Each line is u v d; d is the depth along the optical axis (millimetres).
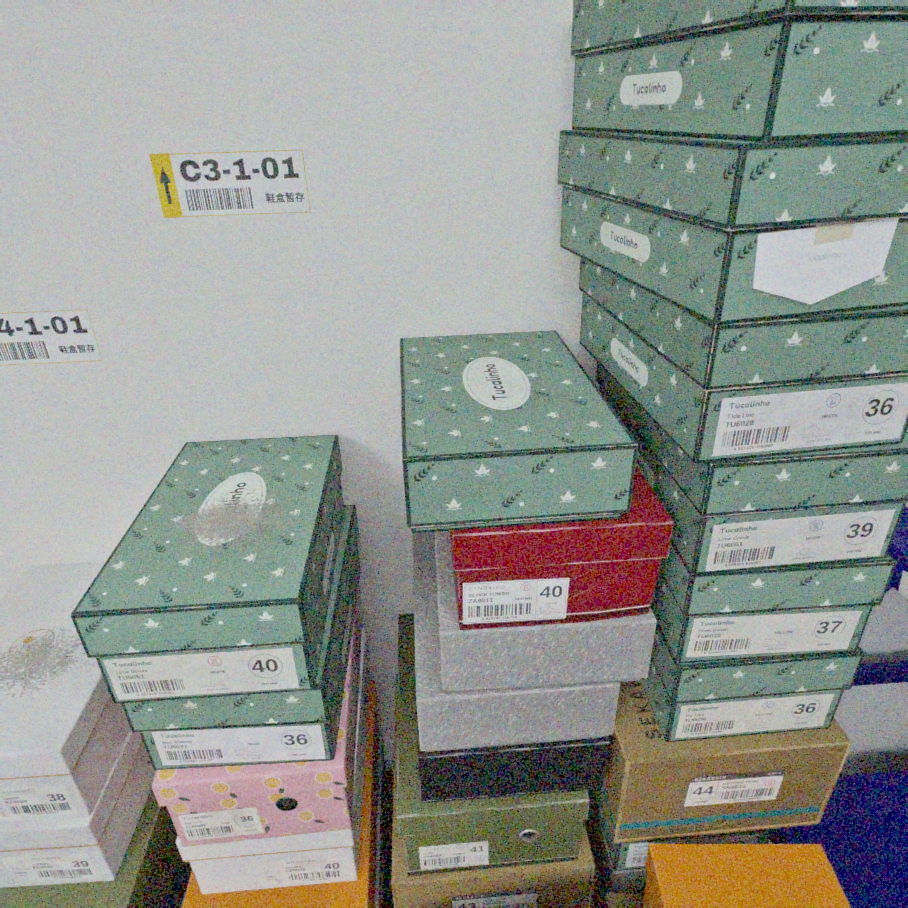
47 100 641
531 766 687
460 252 738
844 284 455
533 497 527
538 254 746
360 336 778
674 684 638
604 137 563
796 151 399
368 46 637
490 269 750
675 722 668
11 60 623
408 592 972
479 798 713
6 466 828
